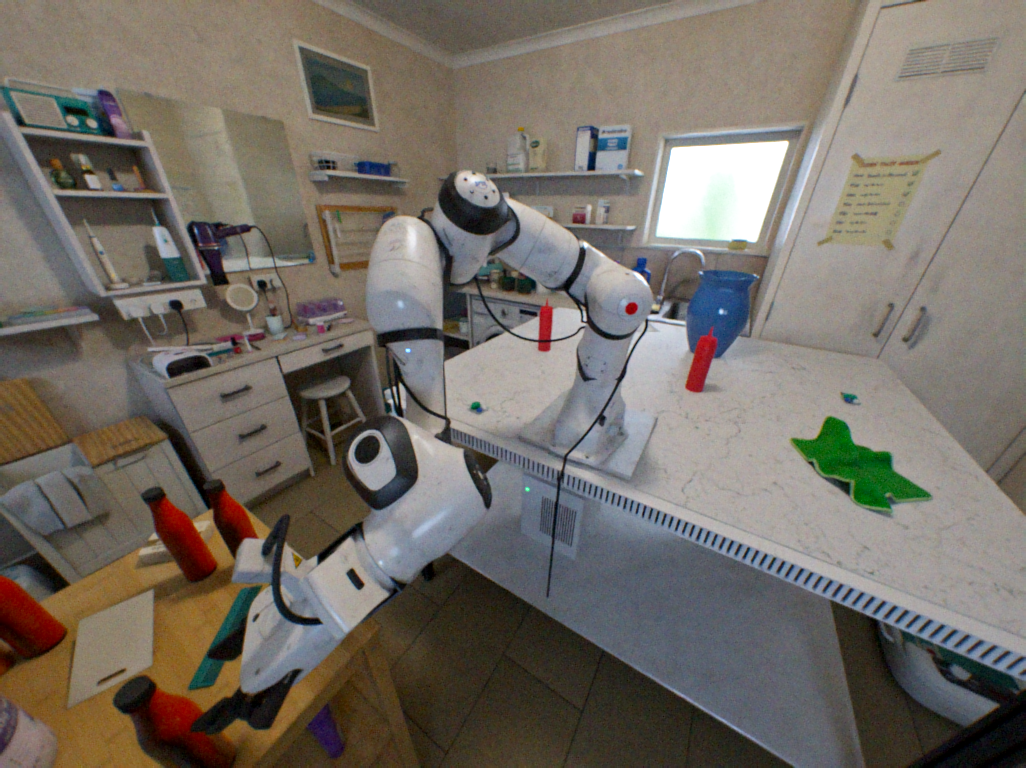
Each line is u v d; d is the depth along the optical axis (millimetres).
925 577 534
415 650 1229
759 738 870
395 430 383
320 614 294
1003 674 1117
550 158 2444
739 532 606
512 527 1435
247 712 321
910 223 1270
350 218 2202
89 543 1343
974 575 538
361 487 359
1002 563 558
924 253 1280
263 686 324
